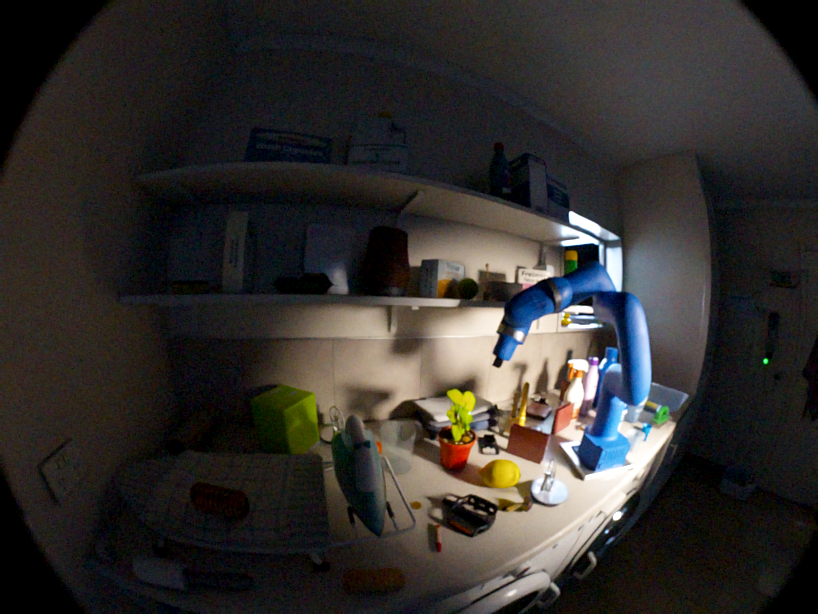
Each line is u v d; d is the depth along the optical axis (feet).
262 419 1.784
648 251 3.938
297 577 0.769
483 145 2.937
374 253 2.040
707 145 2.003
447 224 2.872
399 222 2.590
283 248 2.238
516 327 1.875
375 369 2.712
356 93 2.225
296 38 1.644
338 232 2.148
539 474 1.809
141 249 1.249
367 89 2.262
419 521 1.352
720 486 2.507
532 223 2.621
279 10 1.096
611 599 1.539
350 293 2.304
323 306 2.464
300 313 2.381
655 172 3.392
